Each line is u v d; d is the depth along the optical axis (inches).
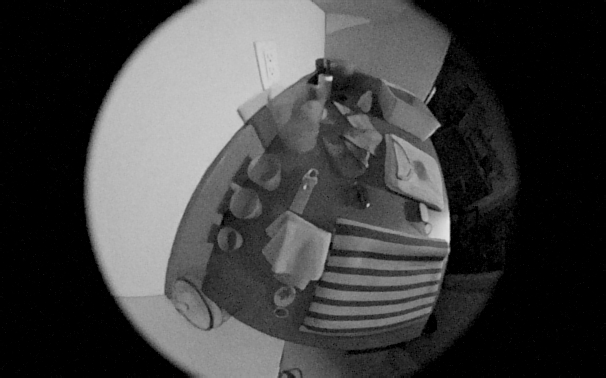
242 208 8.78
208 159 6.04
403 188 8.65
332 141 11.32
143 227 2.27
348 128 12.27
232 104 5.93
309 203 8.89
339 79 14.93
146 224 2.48
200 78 2.96
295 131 12.13
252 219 8.43
